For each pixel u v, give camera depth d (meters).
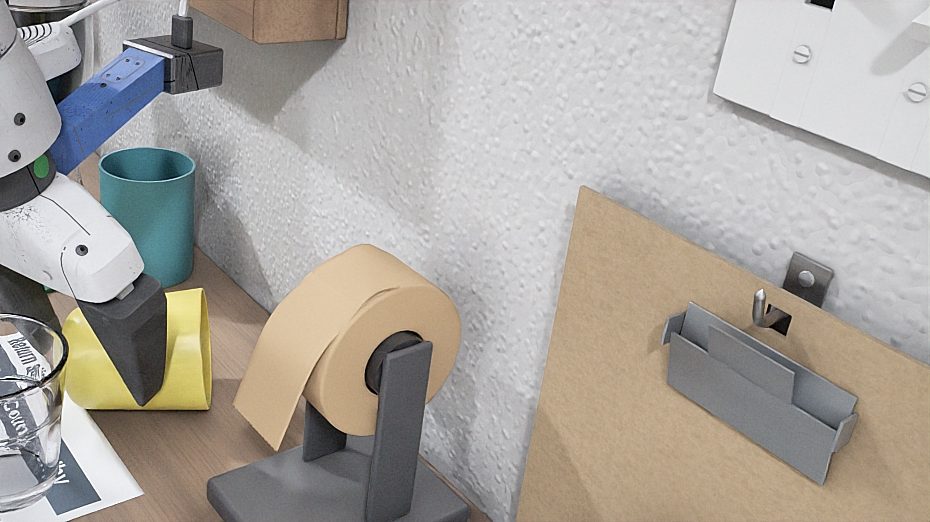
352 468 0.568
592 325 0.456
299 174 0.673
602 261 0.442
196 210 0.822
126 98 0.527
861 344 0.349
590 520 0.487
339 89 0.612
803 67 0.356
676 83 0.408
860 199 0.355
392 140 0.578
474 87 0.510
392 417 0.493
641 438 0.447
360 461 0.575
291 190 0.686
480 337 0.549
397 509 0.531
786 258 0.384
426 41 0.534
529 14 0.468
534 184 0.489
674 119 0.413
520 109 0.486
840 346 0.356
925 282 0.342
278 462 0.564
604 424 0.464
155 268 0.748
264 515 0.523
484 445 0.567
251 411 0.487
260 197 0.726
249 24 0.558
